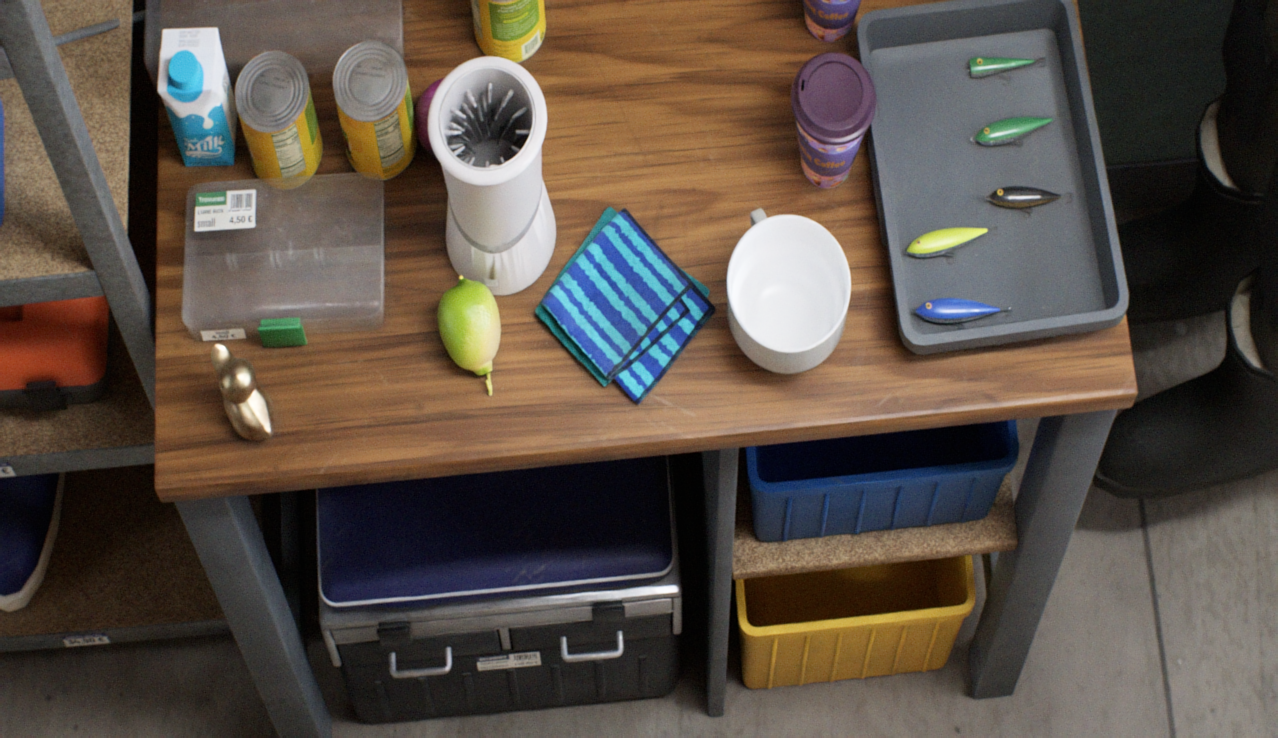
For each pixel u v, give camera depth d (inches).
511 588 105.34
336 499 106.60
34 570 115.60
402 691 114.50
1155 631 119.66
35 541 114.91
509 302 89.77
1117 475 112.26
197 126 89.06
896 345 88.84
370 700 115.22
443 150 83.33
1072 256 89.85
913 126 91.96
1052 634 119.74
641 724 118.53
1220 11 112.81
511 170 82.99
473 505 106.31
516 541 105.65
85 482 118.59
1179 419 110.75
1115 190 126.25
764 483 97.15
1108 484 113.02
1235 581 120.51
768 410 88.01
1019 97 92.35
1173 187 126.51
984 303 89.22
